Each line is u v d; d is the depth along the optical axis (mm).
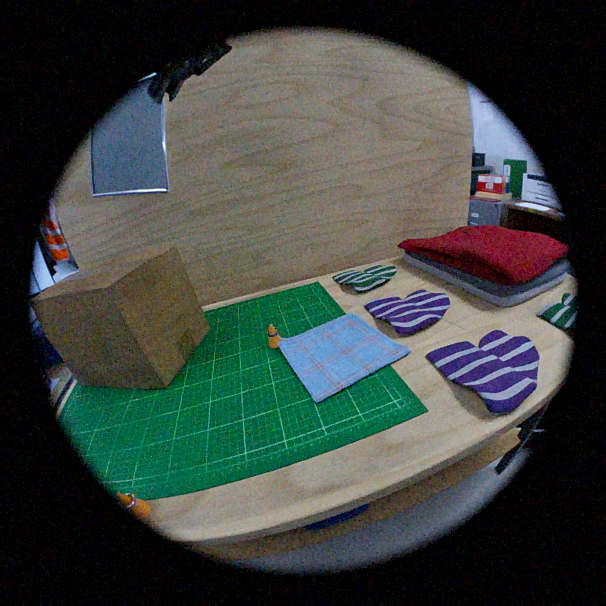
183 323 448
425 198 708
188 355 453
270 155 561
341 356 389
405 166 650
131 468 266
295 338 454
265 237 645
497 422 249
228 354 450
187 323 460
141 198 530
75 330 342
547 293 439
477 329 395
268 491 235
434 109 594
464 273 492
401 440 260
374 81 533
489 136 1987
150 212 548
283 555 687
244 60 454
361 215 684
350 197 653
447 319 435
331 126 563
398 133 605
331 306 541
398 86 549
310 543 551
